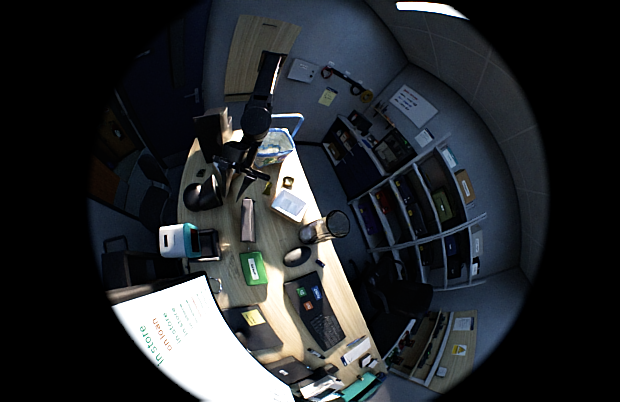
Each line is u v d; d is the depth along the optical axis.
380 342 0.461
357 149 1.490
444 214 0.674
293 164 0.521
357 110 1.553
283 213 0.355
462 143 0.454
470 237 0.328
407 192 1.064
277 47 0.310
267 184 0.416
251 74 0.498
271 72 0.153
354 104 1.408
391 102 1.112
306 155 1.928
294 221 0.372
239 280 0.231
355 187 1.683
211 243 0.215
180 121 0.349
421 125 0.894
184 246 0.086
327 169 2.008
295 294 0.275
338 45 0.400
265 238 0.336
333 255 0.416
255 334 0.136
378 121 1.462
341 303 0.326
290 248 0.359
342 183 1.978
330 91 1.097
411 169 1.223
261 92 0.168
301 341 0.180
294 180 0.485
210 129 0.206
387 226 1.346
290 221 0.402
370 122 1.507
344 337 0.224
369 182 1.453
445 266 0.541
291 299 0.259
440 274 0.791
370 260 1.582
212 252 0.204
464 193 0.443
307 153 1.964
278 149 0.505
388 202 1.341
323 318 0.255
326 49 0.455
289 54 0.452
